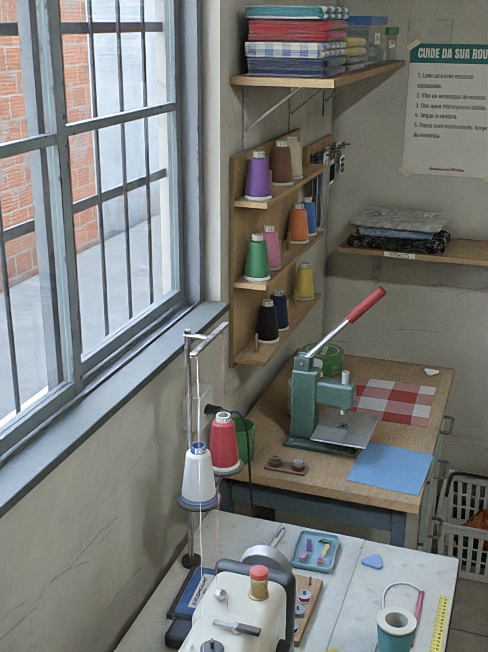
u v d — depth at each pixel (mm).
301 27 1778
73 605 1428
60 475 1329
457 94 2668
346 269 2990
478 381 2966
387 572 1650
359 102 2780
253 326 2201
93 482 1444
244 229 2030
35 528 1275
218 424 1598
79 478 1392
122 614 1634
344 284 3012
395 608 1387
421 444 2066
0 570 1195
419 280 2915
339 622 1512
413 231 2620
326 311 3070
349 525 2350
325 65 1786
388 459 1993
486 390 2967
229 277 2003
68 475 1354
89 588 1479
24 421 1295
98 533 1487
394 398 2314
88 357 1538
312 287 2494
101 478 1472
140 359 1623
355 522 1906
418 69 2682
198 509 1494
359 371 2491
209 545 1730
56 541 1343
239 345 2105
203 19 1752
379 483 1888
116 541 1565
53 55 1247
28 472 1218
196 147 1821
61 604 1386
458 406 3023
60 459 1272
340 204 2918
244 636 1152
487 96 2641
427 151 2758
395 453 2019
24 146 1210
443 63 2651
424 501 2248
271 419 2188
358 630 1493
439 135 2729
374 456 2005
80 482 1397
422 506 2255
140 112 1624
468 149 2713
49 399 1368
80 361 1443
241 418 1817
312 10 1743
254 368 2300
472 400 2997
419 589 1595
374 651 1438
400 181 2822
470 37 2601
